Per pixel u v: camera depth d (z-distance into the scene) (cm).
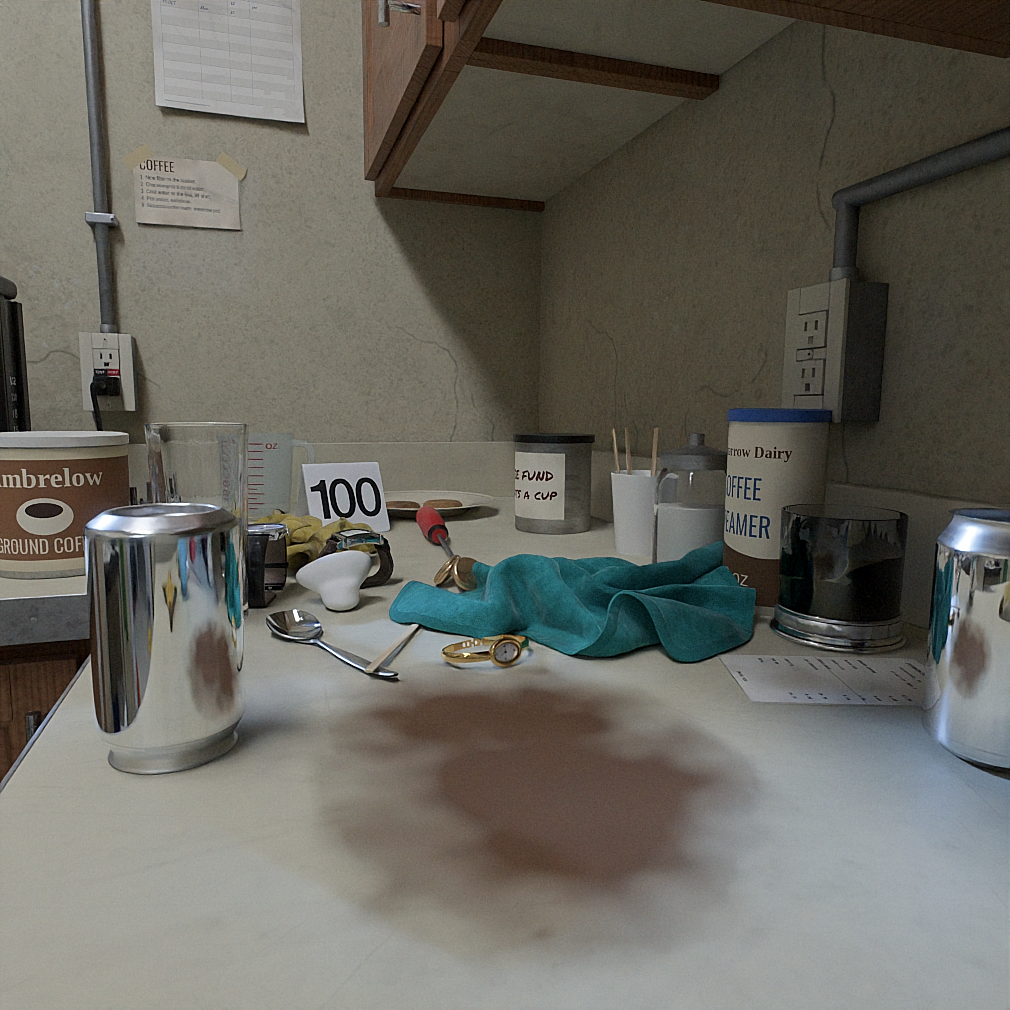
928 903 25.2
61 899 25.1
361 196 125.1
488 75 82.4
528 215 134.2
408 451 130.6
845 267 62.5
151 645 32.3
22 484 68.8
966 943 23.4
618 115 93.3
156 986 21.4
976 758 34.3
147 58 113.4
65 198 112.4
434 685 44.3
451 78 80.0
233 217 119.3
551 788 32.5
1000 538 33.2
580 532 98.3
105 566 32.0
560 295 127.7
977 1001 21.1
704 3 67.5
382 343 129.1
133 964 22.2
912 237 58.9
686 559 61.5
